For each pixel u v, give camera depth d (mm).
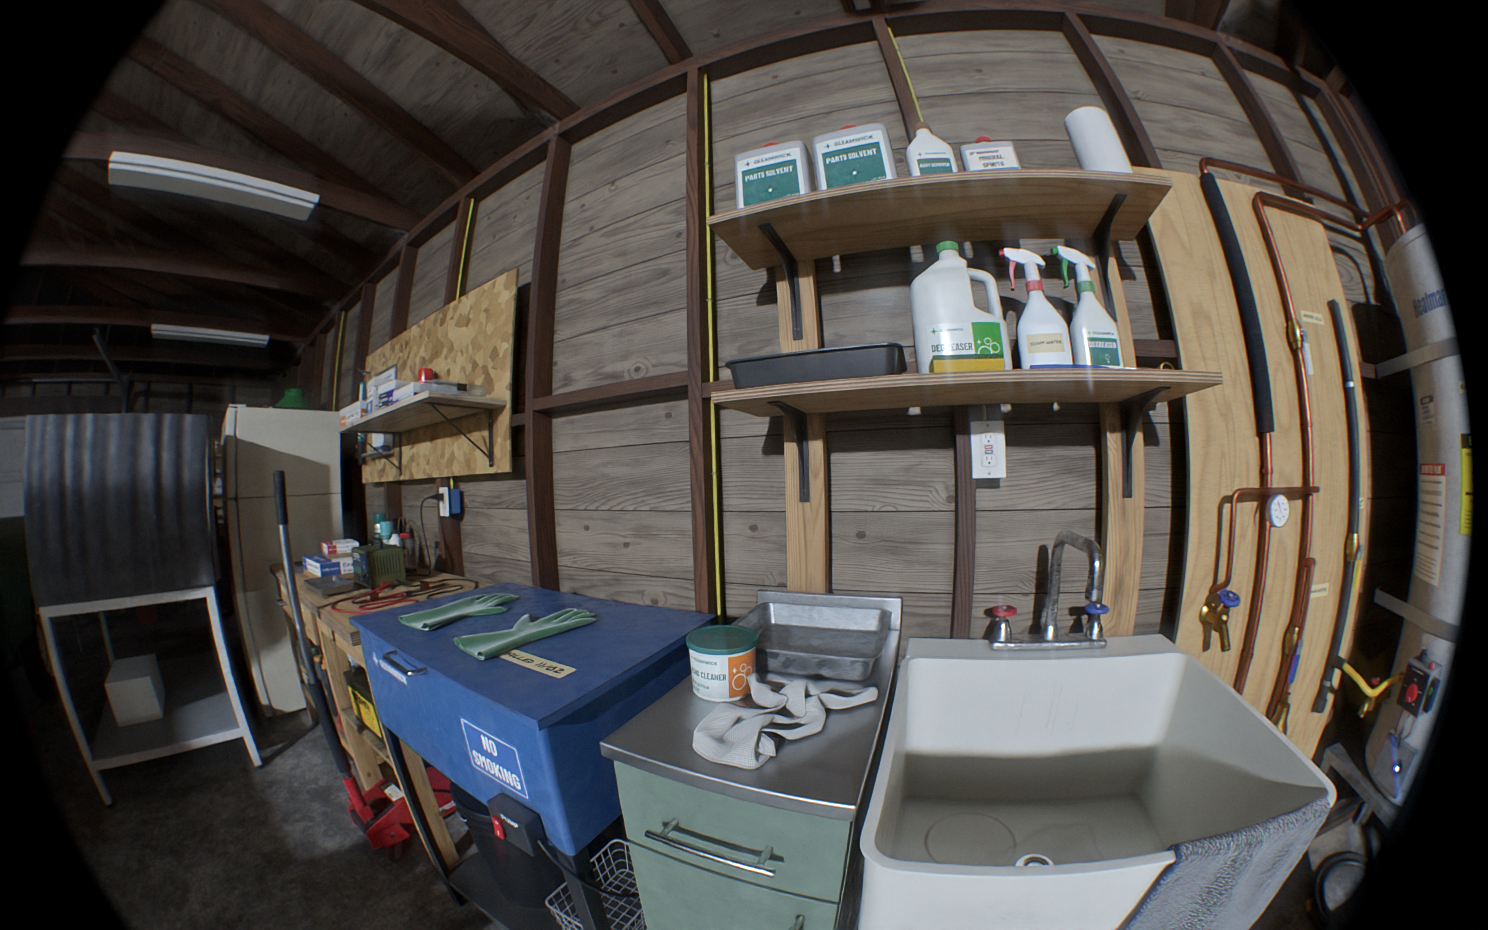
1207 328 539
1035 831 550
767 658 708
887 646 785
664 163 1192
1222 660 532
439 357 1561
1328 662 341
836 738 496
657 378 1117
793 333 956
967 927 262
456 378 1499
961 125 817
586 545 1354
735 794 419
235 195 866
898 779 614
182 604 2207
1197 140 501
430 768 1247
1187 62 419
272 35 458
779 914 418
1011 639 730
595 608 958
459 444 1492
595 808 550
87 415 418
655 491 1235
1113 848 427
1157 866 180
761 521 1106
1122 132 602
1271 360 457
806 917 402
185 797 572
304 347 2814
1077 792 589
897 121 888
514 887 741
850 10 826
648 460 1241
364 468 1959
